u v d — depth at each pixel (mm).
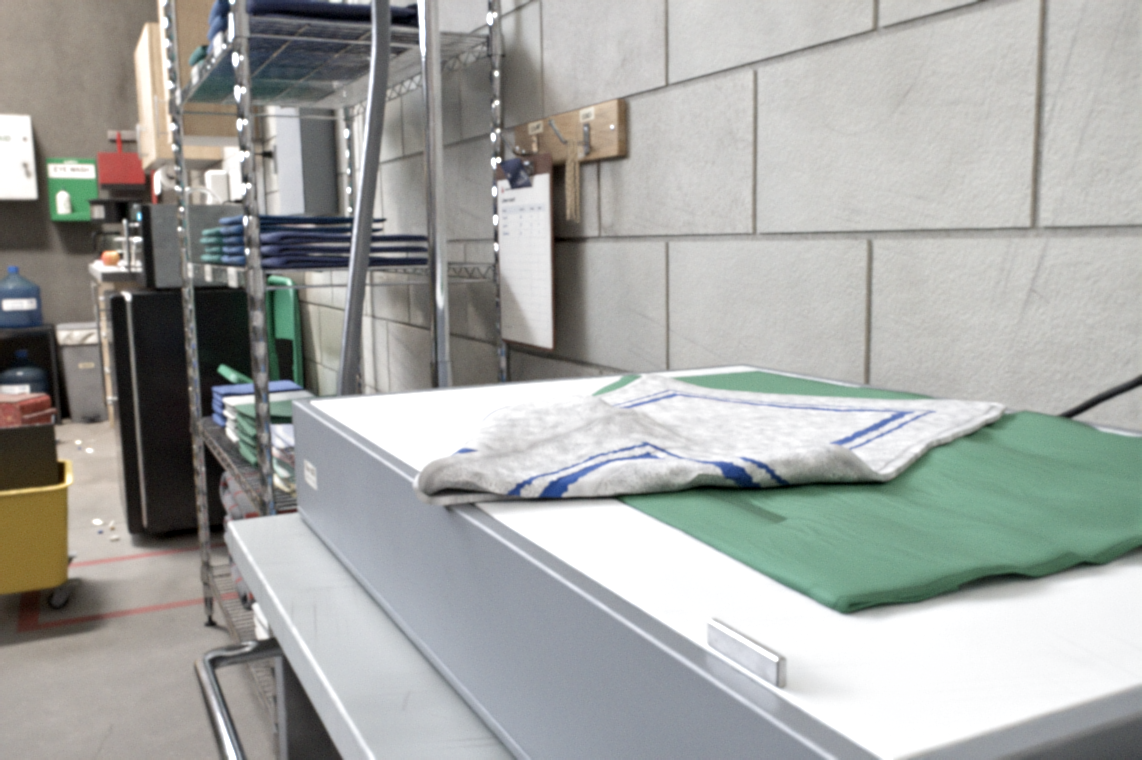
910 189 1003
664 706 358
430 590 595
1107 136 811
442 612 577
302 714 922
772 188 1196
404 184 2459
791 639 362
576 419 652
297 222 2082
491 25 1800
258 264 1670
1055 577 422
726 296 1296
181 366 3468
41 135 5946
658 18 1389
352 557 764
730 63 1251
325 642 651
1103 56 809
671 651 352
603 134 1519
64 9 5922
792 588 411
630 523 512
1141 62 781
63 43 5940
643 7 1422
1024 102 878
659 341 1451
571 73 1632
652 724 367
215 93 2440
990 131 912
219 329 3508
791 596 405
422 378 2448
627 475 561
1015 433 701
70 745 2086
